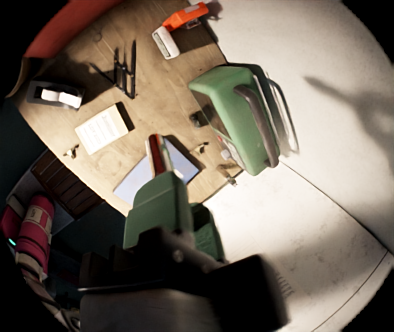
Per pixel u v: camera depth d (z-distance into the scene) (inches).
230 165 25.20
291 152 21.38
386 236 10.48
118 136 17.42
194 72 17.95
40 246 26.38
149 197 4.50
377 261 10.58
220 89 13.70
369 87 6.46
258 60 14.24
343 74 7.71
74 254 62.73
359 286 10.33
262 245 19.53
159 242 2.18
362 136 9.26
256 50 13.33
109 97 15.76
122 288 1.98
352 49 5.85
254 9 9.41
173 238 2.45
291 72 11.90
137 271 2.01
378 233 11.78
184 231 3.26
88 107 15.25
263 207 22.84
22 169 40.36
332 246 15.03
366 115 7.92
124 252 2.67
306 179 22.16
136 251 3.34
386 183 8.71
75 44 11.69
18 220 30.63
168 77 17.21
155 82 16.95
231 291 2.46
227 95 14.12
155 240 2.22
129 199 20.90
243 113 15.41
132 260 2.72
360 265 11.71
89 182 18.51
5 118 30.71
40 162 35.02
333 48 6.99
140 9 12.61
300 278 14.84
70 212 45.01
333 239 15.43
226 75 14.31
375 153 8.74
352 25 4.68
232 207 25.28
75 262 54.80
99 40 12.58
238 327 1.97
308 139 16.19
